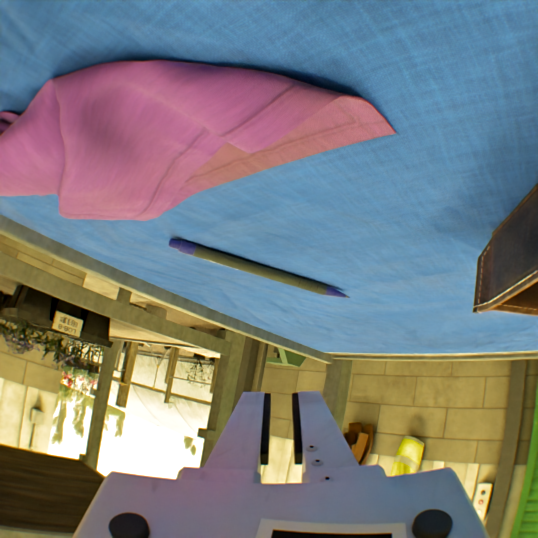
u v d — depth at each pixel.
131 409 12.967
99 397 1.115
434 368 2.500
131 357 4.443
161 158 0.172
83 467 0.980
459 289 0.266
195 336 0.760
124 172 0.173
